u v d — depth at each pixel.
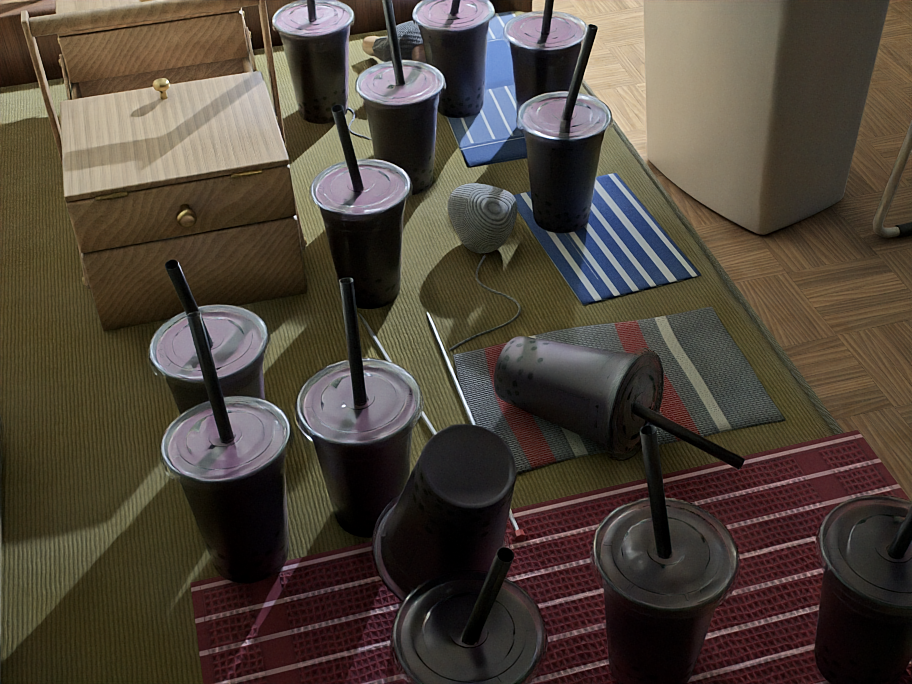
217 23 1.330
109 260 1.098
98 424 1.051
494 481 0.720
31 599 0.910
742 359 1.090
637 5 2.629
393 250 1.123
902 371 1.718
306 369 1.098
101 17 1.129
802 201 1.960
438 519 0.722
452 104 1.413
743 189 1.929
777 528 0.938
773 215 1.943
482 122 1.417
